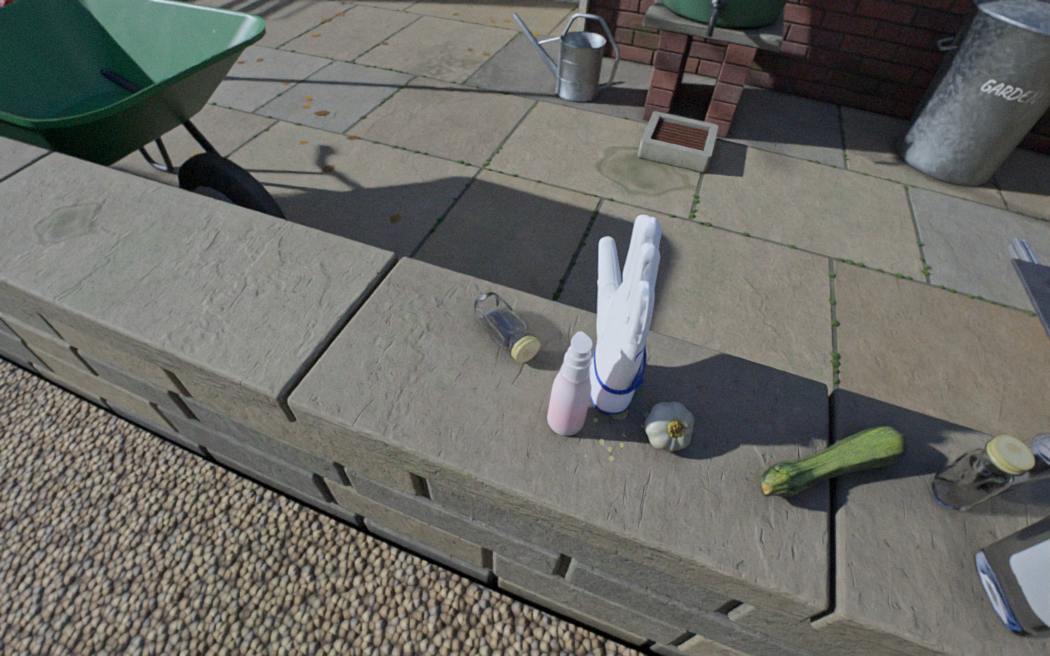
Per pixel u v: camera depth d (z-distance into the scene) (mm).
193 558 845
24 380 1062
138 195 758
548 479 486
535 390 552
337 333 606
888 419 543
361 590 827
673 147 1848
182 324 593
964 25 1709
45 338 846
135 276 643
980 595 424
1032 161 2079
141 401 891
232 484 935
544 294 1428
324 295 633
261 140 1922
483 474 487
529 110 2150
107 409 1066
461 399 541
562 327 613
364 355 575
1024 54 1550
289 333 591
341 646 772
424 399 540
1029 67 1564
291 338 586
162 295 623
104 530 866
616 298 478
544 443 511
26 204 737
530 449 506
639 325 413
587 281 1469
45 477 923
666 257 1552
